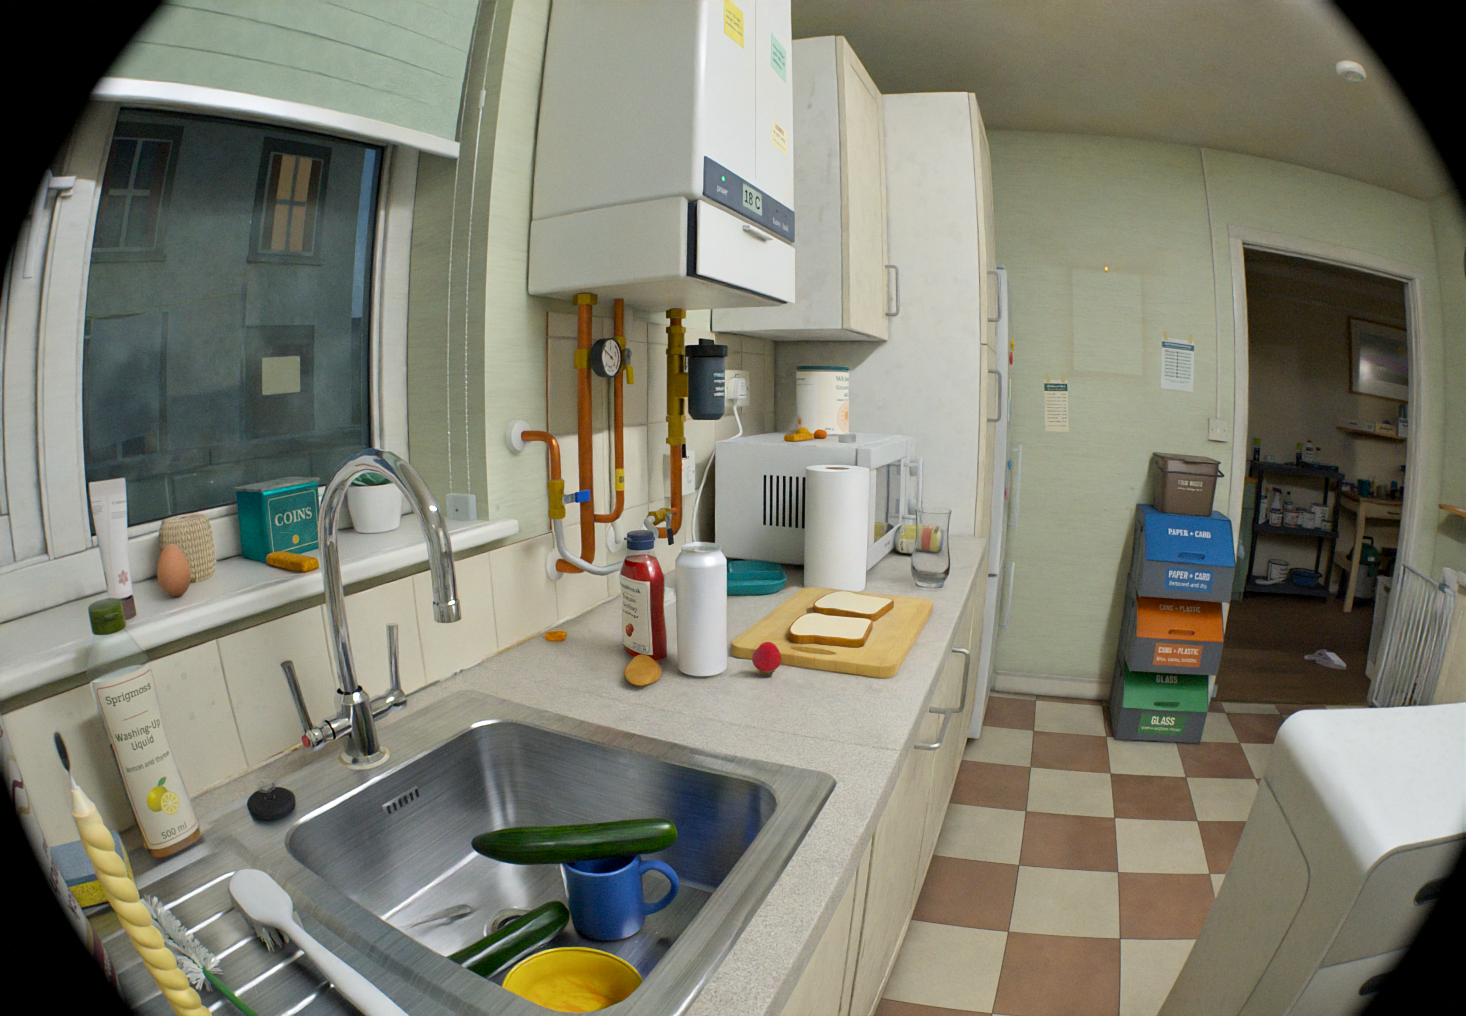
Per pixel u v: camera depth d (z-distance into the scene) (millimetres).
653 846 630
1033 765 2341
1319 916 494
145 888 368
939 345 1795
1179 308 2444
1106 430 2665
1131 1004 1147
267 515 714
